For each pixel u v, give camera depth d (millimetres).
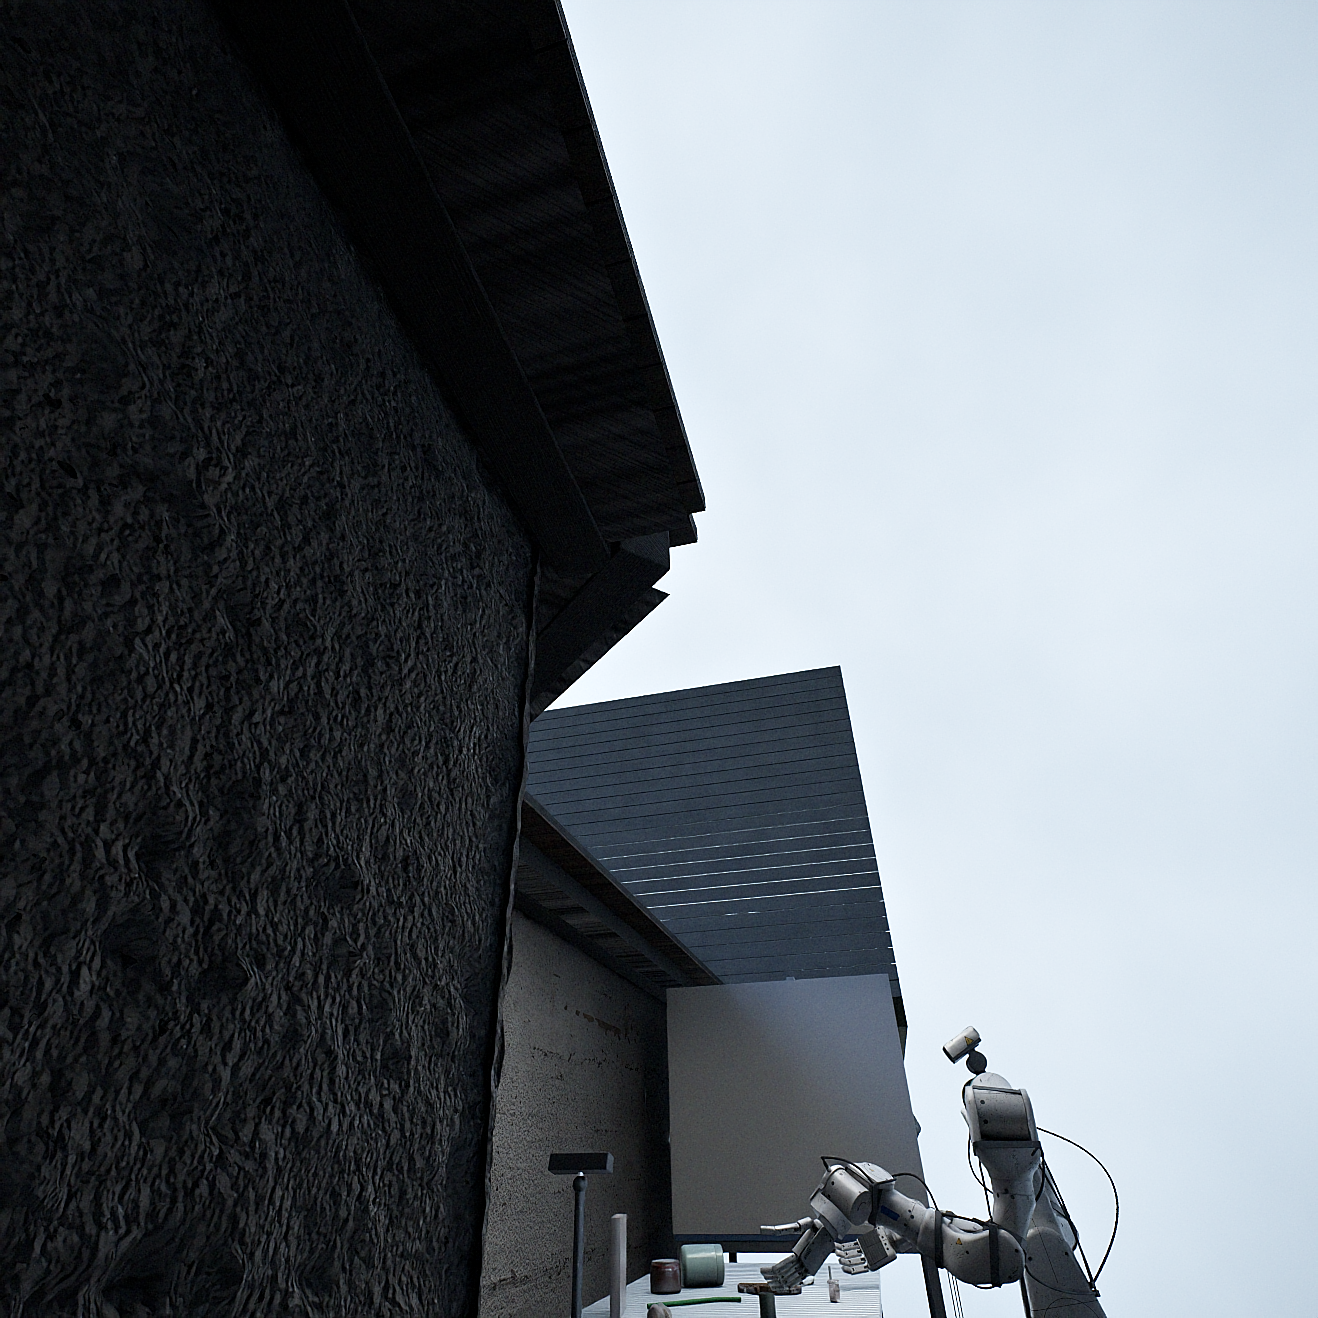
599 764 6836
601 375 934
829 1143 3247
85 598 430
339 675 648
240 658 539
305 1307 501
